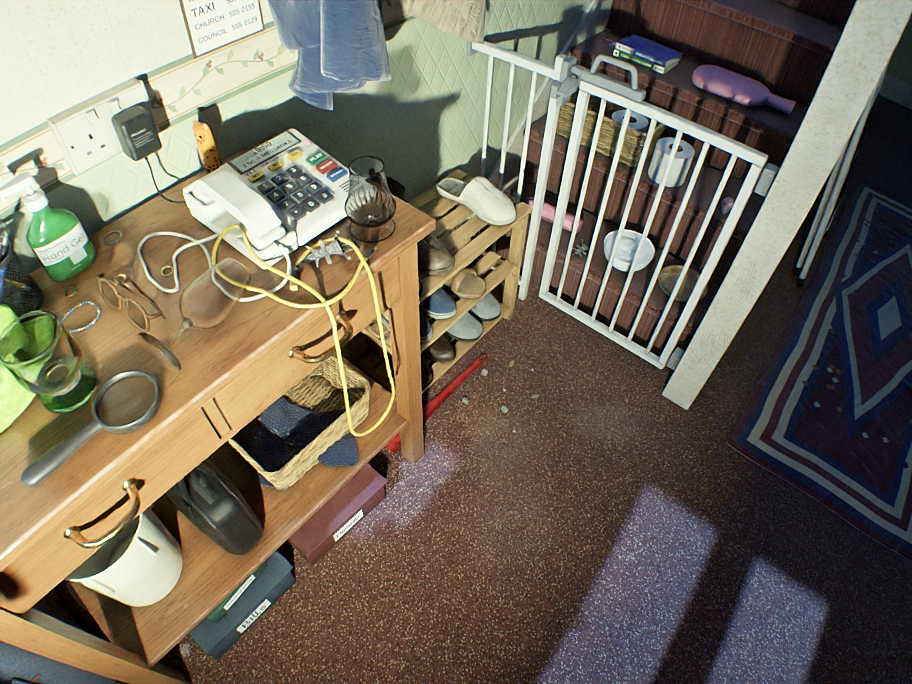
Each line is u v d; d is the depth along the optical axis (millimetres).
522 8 1425
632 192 1300
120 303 705
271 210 755
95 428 595
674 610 1215
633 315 1644
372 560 1281
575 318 1776
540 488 1409
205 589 1017
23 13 593
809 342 1726
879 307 1846
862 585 1236
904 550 1278
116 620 964
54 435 599
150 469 674
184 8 761
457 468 1439
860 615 1188
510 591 1244
